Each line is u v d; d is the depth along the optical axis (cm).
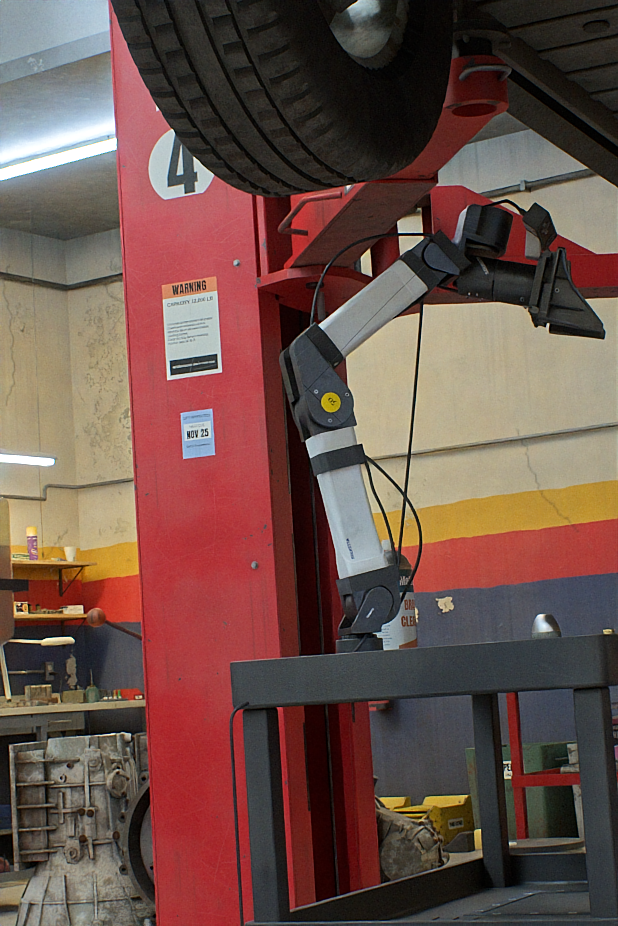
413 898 294.3
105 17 957.9
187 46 236.5
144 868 525.4
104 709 1290.8
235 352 410.8
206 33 234.0
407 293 266.6
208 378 413.1
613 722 776.1
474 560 1142.0
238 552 407.0
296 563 447.0
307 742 442.5
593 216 1111.9
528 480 1125.3
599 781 230.9
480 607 1138.0
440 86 275.3
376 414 1185.6
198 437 413.0
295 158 248.5
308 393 259.8
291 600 408.4
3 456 1164.3
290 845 397.0
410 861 576.9
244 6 230.8
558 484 1114.4
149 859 520.8
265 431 406.4
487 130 1135.1
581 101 348.7
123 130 426.6
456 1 298.2
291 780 399.8
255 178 255.5
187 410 414.6
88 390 1314.6
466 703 1139.5
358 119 247.8
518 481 1128.9
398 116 259.6
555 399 1118.6
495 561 1134.2
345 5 255.9
